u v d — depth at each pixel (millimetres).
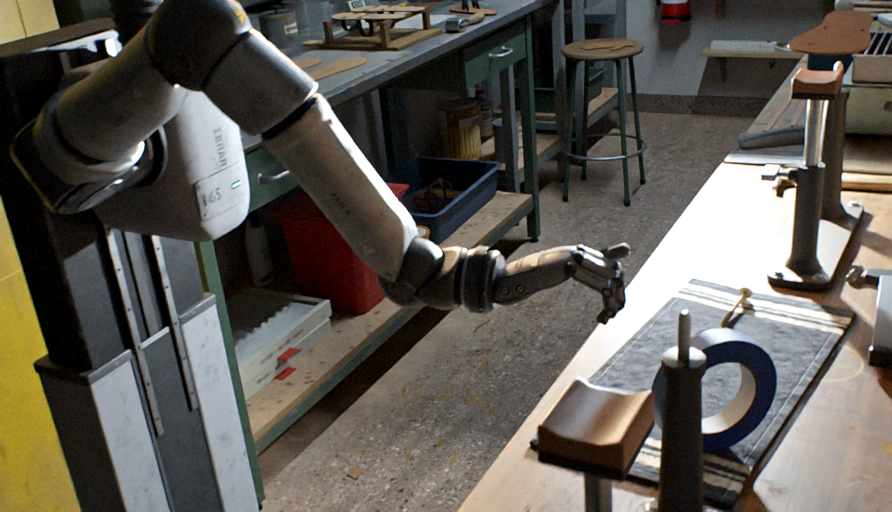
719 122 4775
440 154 3980
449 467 2370
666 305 1216
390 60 2537
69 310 1229
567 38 4846
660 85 4970
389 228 883
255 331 2528
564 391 564
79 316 1234
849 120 1737
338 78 2396
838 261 1274
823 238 1343
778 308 1184
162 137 1060
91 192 1000
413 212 3334
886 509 842
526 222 3792
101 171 968
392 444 2481
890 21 2551
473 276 884
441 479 2328
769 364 905
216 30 800
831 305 1189
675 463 748
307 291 2794
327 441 2520
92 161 965
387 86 3061
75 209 1021
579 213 3830
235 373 2122
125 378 1313
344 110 3553
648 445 949
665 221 3677
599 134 4083
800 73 1170
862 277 1250
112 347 1290
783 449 933
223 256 3063
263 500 2314
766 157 1703
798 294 1223
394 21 2672
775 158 1694
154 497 1395
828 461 910
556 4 3843
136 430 1344
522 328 2993
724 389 1030
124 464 1333
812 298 1210
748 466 906
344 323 2696
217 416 1495
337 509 2258
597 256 891
